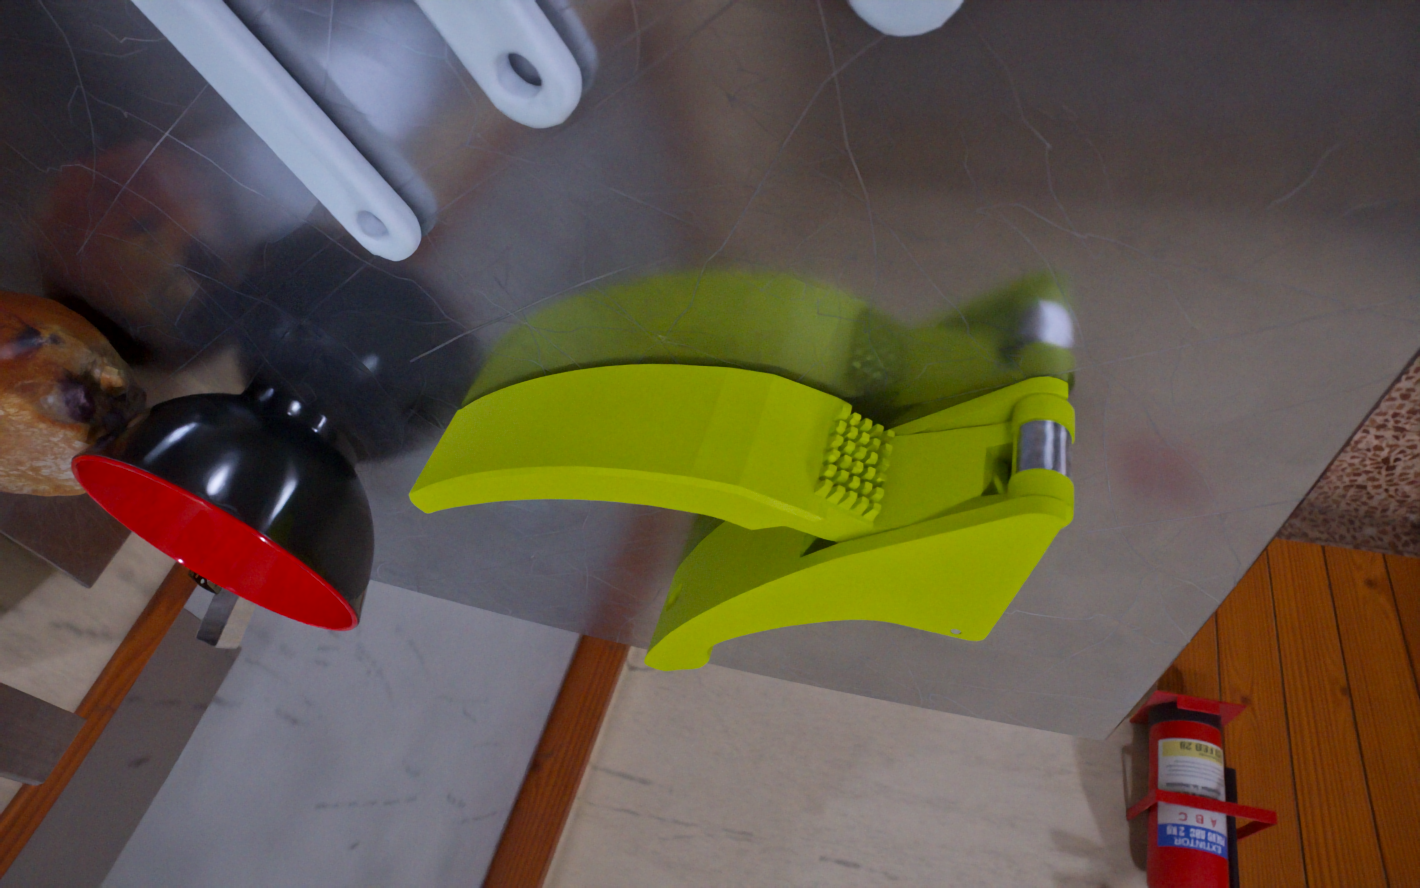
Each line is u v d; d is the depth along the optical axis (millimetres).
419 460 277
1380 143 97
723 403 175
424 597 976
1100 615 221
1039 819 1161
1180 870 966
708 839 1249
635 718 1409
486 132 148
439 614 1010
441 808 1056
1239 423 146
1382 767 1083
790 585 188
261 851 742
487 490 198
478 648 1110
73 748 471
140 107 170
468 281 187
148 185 194
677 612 243
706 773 1321
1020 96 110
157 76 160
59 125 184
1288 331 125
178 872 648
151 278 233
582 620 361
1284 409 139
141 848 611
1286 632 1243
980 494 155
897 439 176
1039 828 1153
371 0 130
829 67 117
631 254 164
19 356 225
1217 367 137
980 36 105
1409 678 1151
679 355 186
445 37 124
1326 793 1079
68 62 164
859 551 166
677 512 248
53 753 335
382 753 921
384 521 340
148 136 177
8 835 436
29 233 235
